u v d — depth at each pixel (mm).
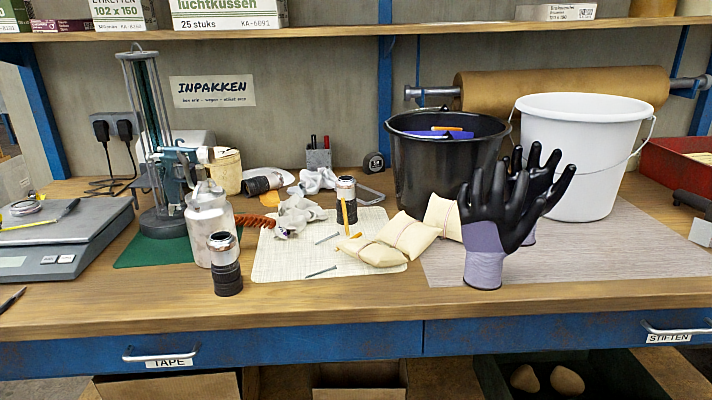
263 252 990
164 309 810
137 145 1312
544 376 1520
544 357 1575
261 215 1135
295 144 1500
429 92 1310
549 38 1405
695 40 1431
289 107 1450
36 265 903
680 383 1489
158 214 1081
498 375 1302
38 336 790
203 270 930
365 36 1376
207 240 820
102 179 1465
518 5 1281
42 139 1410
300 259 958
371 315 808
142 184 1201
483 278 832
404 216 1021
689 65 1461
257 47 1373
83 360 859
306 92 1434
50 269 896
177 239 1057
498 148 1057
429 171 1038
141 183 1208
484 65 1428
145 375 1401
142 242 1047
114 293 860
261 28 1106
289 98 1439
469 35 1390
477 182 786
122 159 1492
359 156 1528
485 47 1406
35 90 1351
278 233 1054
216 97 1420
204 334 850
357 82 1429
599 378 1509
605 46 1424
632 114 951
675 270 892
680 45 1379
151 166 1334
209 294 849
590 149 995
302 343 870
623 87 1278
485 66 1429
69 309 817
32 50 1334
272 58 1388
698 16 1131
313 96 1440
